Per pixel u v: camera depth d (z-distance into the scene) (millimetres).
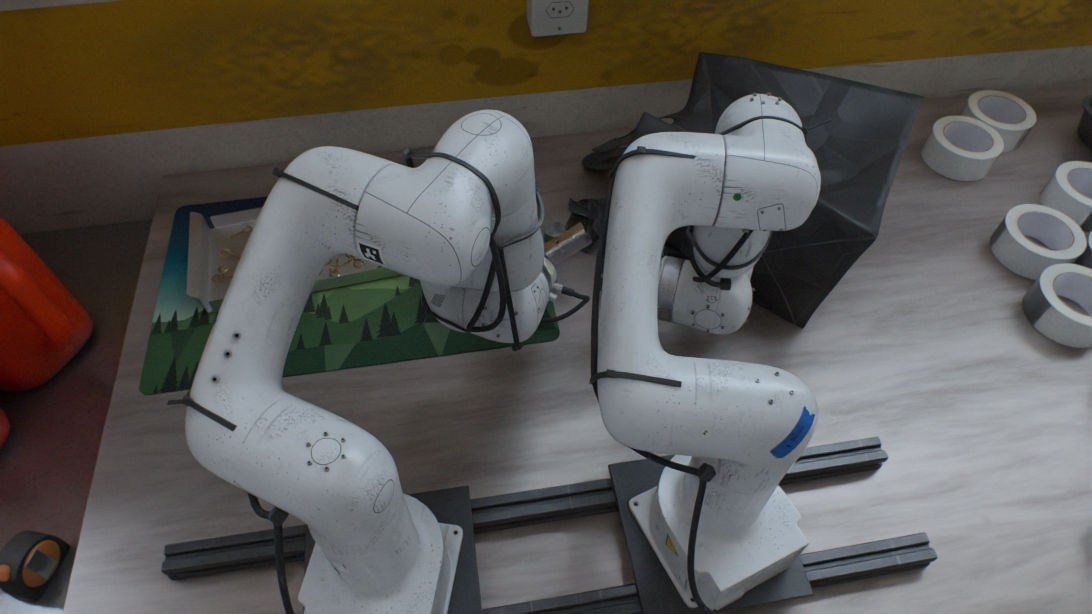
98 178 1153
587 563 782
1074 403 915
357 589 643
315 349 949
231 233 1076
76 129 1078
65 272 1147
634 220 579
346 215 526
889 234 1097
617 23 1099
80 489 920
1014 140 1203
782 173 586
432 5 1025
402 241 516
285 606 556
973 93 1247
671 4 1089
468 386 919
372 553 576
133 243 1188
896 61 1248
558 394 914
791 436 545
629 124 1258
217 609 746
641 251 573
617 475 807
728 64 1054
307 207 534
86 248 1179
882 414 902
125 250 1178
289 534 766
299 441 514
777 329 982
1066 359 957
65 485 923
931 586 770
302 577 768
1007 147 1214
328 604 644
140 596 752
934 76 1289
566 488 803
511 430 881
